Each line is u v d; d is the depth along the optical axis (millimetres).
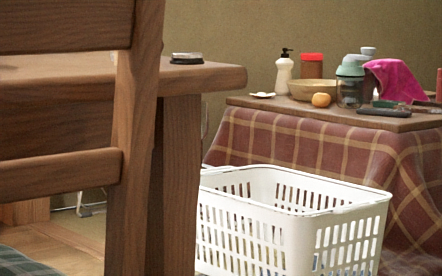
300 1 3830
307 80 3349
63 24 830
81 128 1014
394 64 3123
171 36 3427
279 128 3020
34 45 816
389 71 3129
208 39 3543
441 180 2757
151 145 926
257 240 2298
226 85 1061
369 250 2354
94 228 2967
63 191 881
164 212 1084
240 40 3648
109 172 912
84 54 1217
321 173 2875
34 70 987
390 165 2640
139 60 886
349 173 2777
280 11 3765
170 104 1065
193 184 1104
